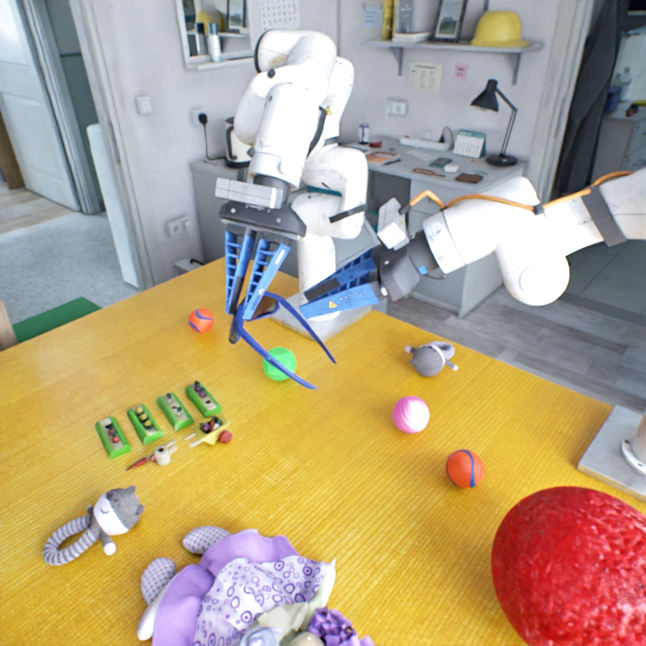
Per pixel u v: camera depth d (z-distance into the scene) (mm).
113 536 869
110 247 3882
